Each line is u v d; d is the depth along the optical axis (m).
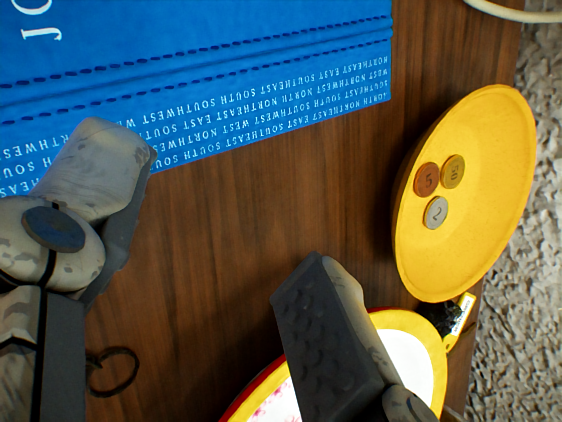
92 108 0.169
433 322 0.370
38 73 0.155
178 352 0.250
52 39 0.155
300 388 0.082
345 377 0.074
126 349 0.229
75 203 0.055
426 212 0.332
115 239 0.055
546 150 0.378
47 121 0.161
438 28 0.292
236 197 0.241
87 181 0.060
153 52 0.175
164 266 0.229
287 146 0.251
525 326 0.440
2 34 0.146
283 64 0.211
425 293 0.322
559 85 0.356
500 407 0.492
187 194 0.224
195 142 0.197
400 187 0.275
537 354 0.438
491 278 0.455
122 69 0.170
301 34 0.211
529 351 0.444
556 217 0.387
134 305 0.226
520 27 0.345
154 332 0.237
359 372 0.073
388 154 0.301
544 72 0.362
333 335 0.081
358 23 0.229
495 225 0.367
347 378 0.074
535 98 0.373
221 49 0.190
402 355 0.324
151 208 0.215
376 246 0.324
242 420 0.224
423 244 0.347
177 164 0.195
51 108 0.160
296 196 0.266
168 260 0.229
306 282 0.096
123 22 0.166
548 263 0.404
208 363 0.265
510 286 0.441
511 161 0.355
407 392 0.074
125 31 0.167
